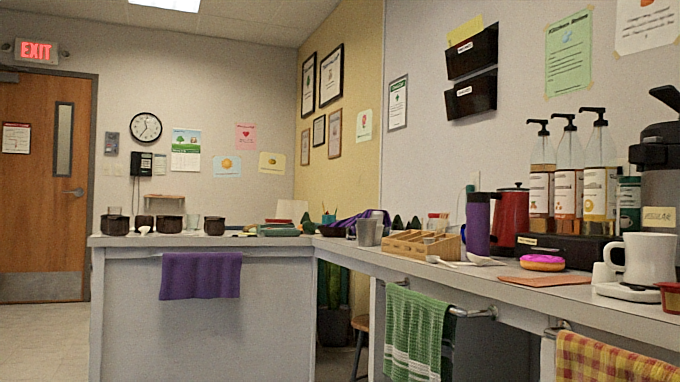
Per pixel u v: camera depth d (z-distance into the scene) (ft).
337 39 13.438
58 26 14.831
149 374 6.827
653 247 2.809
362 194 11.431
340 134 12.852
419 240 5.046
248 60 16.767
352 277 11.840
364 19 11.673
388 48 10.375
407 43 9.575
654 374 2.182
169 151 15.849
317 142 14.743
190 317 7.024
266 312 7.397
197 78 16.185
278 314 7.459
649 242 2.816
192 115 16.111
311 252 7.581
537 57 6.238
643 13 4.874
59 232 14.710
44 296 14.545
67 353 9.899
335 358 10.018
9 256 14.264
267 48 16.998
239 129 16.621
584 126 5.510
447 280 3.985
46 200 14.608
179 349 6.966
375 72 10.967
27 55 14.397
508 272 3.901
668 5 4.635
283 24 15.068
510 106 6.689
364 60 11.588
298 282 7.574
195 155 16.090
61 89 14.792
